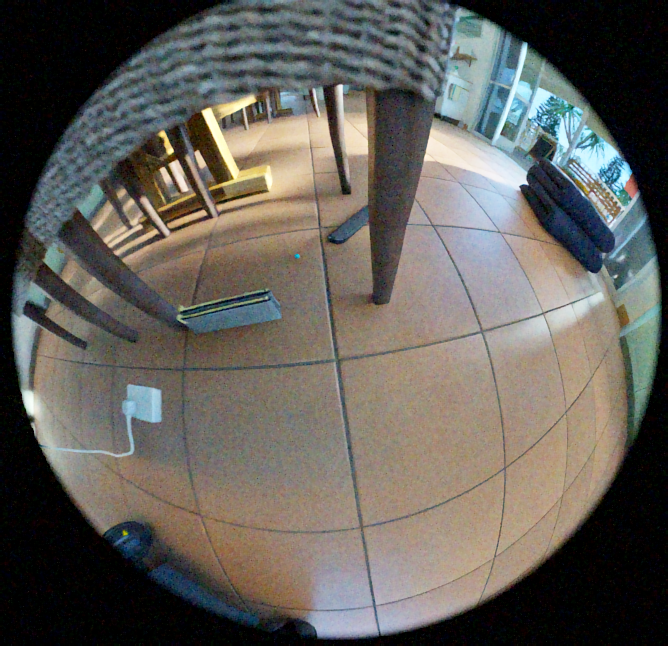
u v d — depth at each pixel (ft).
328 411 0.979
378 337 1.162
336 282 1.324
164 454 0.750
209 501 0.656
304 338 1.156
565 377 0.939
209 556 0.386
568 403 0.818
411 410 0.973
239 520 0.624
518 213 2.012
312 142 2.617
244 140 3.041
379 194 0.508
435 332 1.174
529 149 5.747
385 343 1.146
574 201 1.124
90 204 2.556
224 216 1.685
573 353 1.030
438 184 2.034
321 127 3.190
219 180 1.548
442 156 2.649
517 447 0.772
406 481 0.785
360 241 1.492
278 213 1.657
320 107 5.087
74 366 0.841
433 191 1.929
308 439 0.908
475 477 0.735
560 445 0.655
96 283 1.397
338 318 1.213
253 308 1.020
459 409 0.956
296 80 0.172
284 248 1.458
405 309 1.242
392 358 1.106
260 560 0.466
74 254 0.264
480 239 1.596
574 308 1.277
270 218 1.627
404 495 0.743
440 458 0.832
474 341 1.142
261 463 0.829
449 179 2.157
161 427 0.836
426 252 1.465
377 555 0.527
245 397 0.994
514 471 0.686
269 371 1.067
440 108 5.188
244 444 0.871
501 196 2.182
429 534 0.575
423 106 0.252
